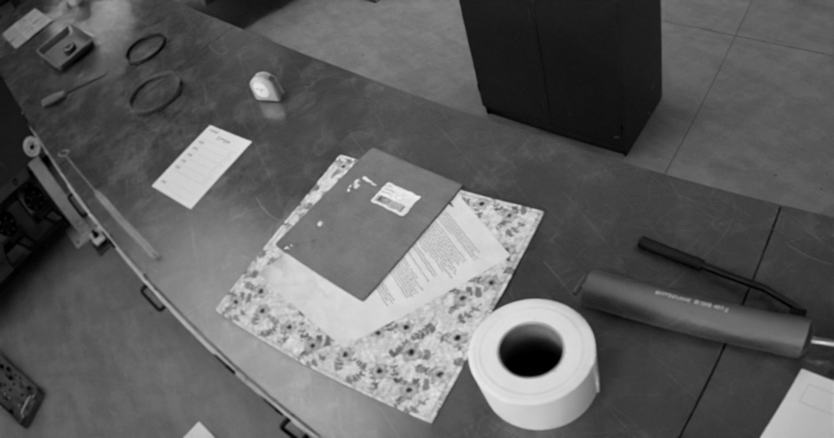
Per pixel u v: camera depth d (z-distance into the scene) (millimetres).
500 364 657
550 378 635
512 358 726
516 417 644
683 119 2917
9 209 2141
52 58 1597
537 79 2765
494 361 662
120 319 2081
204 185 1097
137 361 1900
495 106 3027
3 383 1597
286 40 3928
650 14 2681
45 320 1998
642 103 2816
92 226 2555
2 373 1645
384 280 891
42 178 2288
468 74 3419
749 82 3066
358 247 946
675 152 2745
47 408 1573
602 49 2475
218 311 837
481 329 704
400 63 3575
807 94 2920
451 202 1022
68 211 2427
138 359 1910
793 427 601
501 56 2808
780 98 2930
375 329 813
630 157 2760
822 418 601
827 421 595
